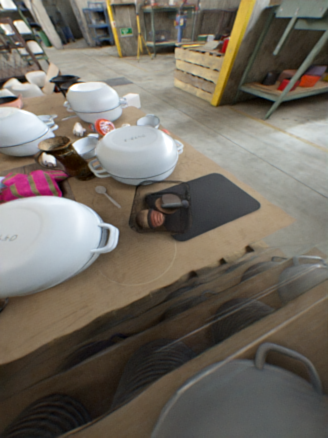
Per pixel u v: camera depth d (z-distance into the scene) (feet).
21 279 0.550
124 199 1.271
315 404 0.424
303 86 4.846
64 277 0.678
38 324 0.780
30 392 0.840
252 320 0.731
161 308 1.383
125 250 1.004
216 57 5.056
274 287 1.111
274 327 0.621
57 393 0.808
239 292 1.099
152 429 0.478
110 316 1.698
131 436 0.475
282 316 0.641
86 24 15.549
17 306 0.831
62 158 1.107
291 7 3.322
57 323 0.781
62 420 0.690
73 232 0.669
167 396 0.519
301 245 2.536
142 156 0.961
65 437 0.477
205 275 1.906
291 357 0.543
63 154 1.071
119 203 1.247
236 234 1.048
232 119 5.339
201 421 0.405
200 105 6.162
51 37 15.843
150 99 6.733
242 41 4.245
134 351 0.927
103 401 0.813
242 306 0.900
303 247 2.514
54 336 0.752
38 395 0.833
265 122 5.129
